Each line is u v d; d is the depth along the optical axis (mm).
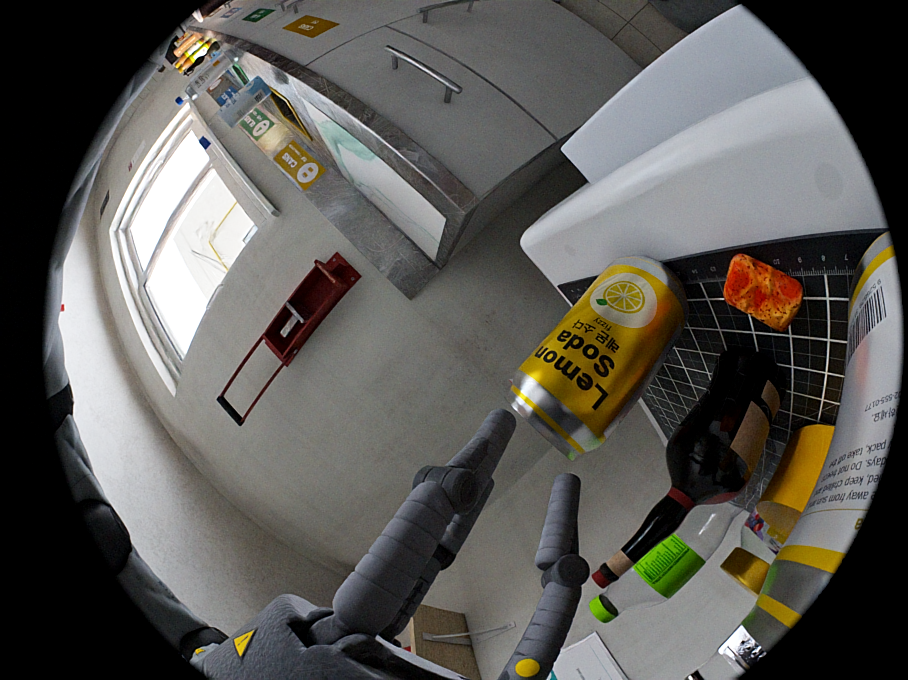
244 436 674
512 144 297
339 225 663
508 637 368
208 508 527
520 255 804
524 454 902
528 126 297
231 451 662
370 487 797
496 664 292
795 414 68
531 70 281
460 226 339
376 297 731
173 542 245
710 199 67
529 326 839
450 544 86
